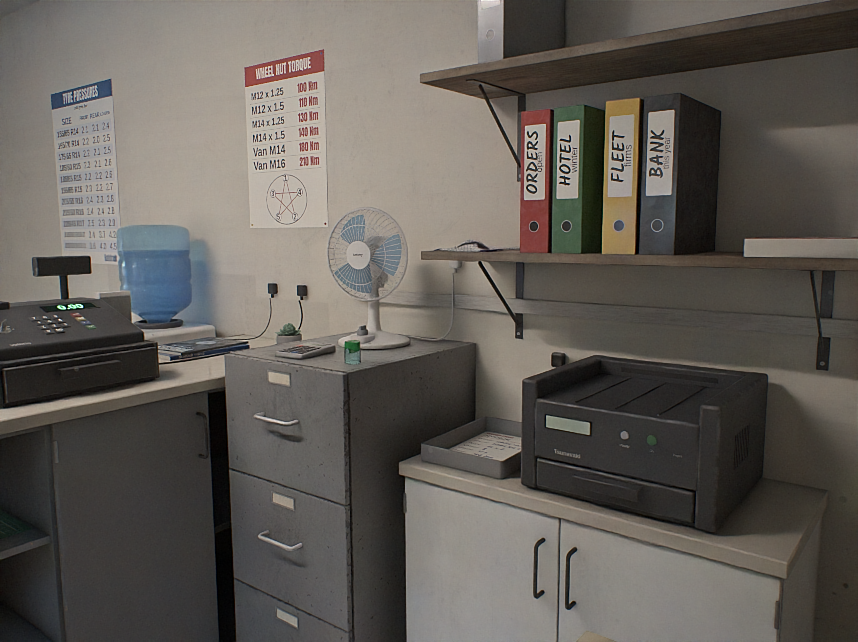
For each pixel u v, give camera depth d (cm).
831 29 130.0
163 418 185.0
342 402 166.1
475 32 198.1
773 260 129.7
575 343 189.1
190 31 278.0
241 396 190.0
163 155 298.3
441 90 207.3
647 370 169.8
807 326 152.6
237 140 267.2
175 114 289.9
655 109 140.6
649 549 137.4
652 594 138.0
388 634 185.8
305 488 177.6
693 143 145.9
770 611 124.7
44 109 358.9
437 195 212.2
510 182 196.3
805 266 126.6
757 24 127.3
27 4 355.9
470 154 203.4
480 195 202.8
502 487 157.3
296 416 176.9
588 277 184.8
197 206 287.2
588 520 143.9
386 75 219.5
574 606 149.2
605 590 144.3
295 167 248.8
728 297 163.8
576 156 152.0
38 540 165.0
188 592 195.1
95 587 173.6
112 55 314.5
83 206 344.2
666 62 155.1
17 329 174.6
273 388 181.3
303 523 179.5
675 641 136.1
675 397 152.3
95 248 341.3
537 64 156.2
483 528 161.8
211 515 199.3
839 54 145.3
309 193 245.8
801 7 122.8
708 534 132.6
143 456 181.2
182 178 291.6
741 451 142.3
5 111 386.7
